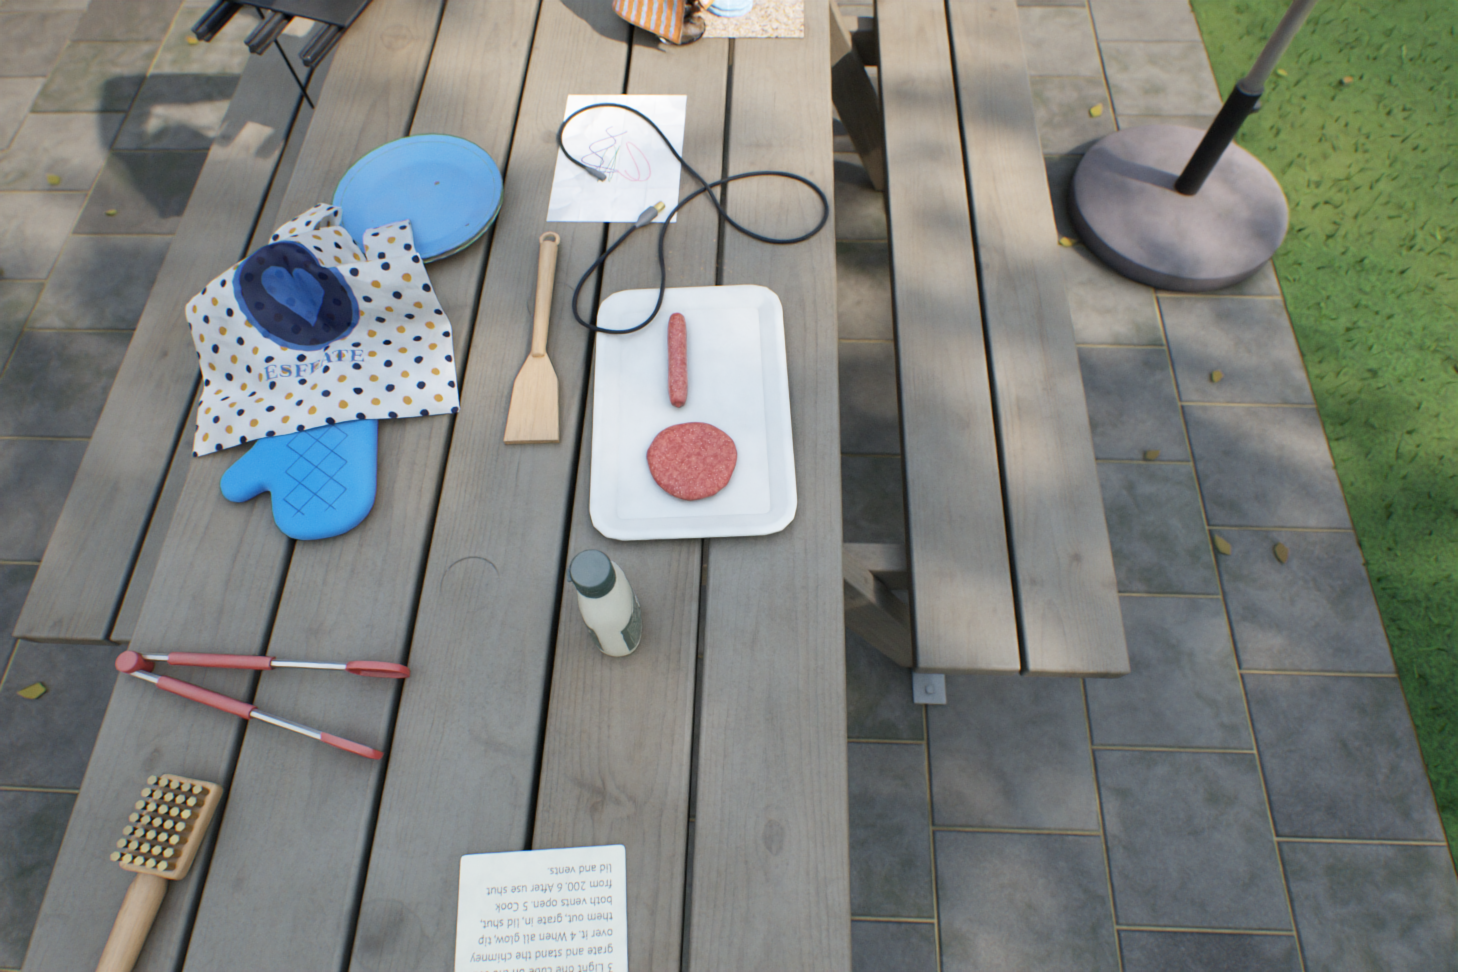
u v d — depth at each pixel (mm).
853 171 2083
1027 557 1167
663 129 1118
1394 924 1353
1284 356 1824
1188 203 1904
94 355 1902
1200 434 1747
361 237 1026
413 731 790
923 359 1310
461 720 793
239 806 764
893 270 1390
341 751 783
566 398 943
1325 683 1522
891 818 1443
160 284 1414
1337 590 1595
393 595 848
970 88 1566
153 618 844
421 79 1185
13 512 1736
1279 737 1484
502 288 1012
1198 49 2247
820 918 714
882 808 1450
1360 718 1494
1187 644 1559
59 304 1968
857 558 1216
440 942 713
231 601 850
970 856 1413
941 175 1474
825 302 991
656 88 1154
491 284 1015
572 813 755
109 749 789
